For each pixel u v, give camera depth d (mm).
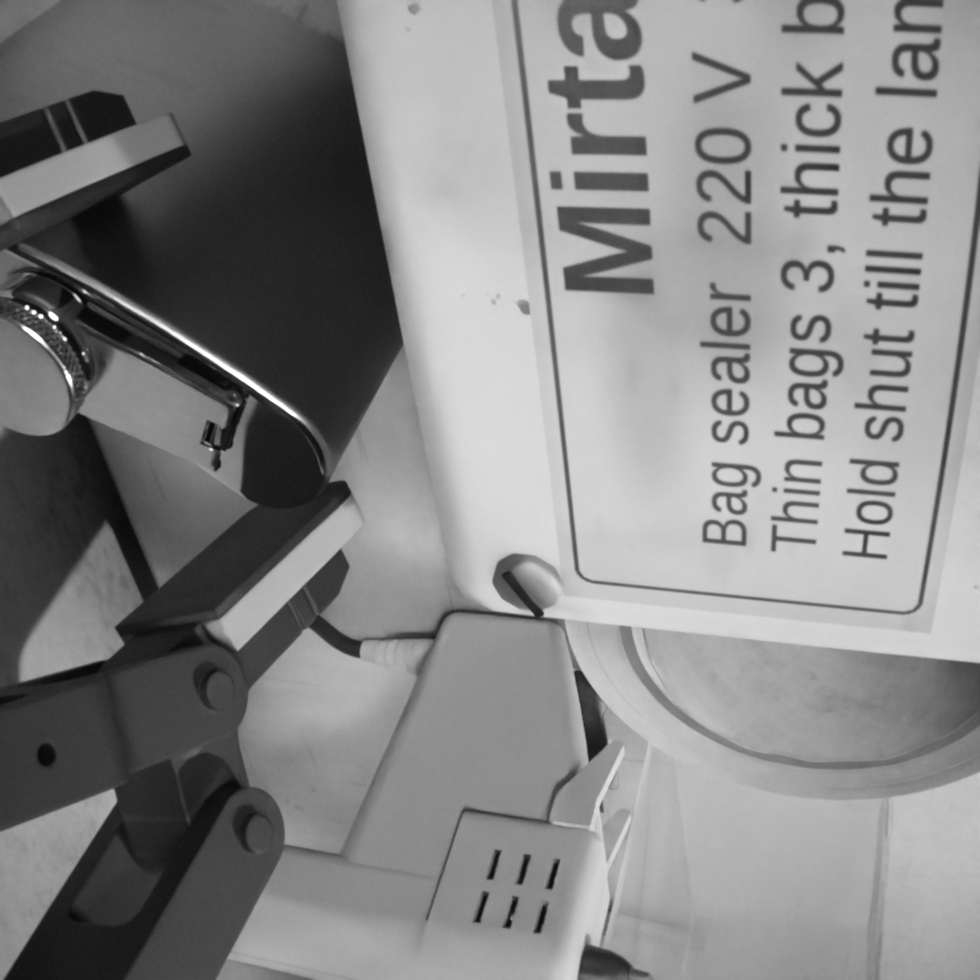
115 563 366
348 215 197
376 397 289
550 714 296
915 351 123
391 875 266
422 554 323
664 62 109
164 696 142
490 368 140
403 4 112
